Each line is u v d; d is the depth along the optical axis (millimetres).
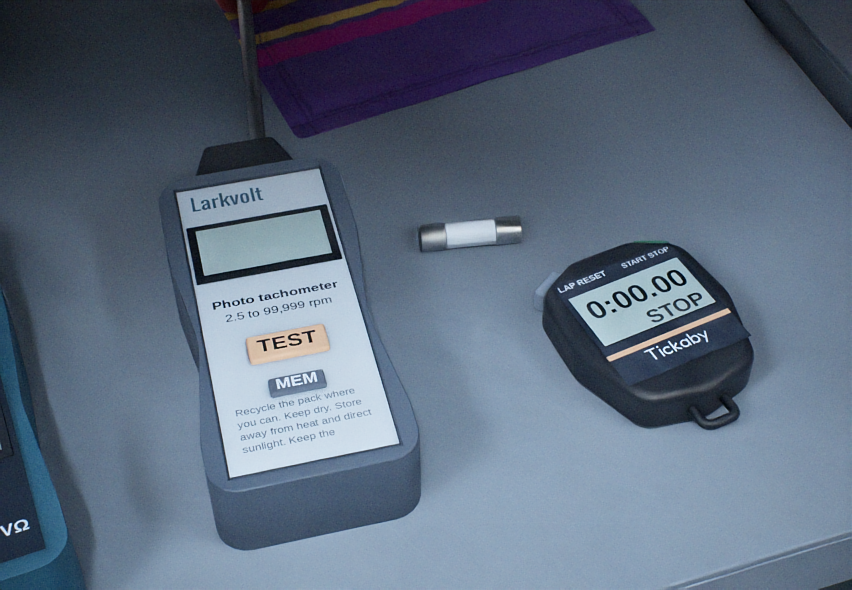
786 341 517
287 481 440
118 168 585
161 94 616
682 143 590
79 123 604
